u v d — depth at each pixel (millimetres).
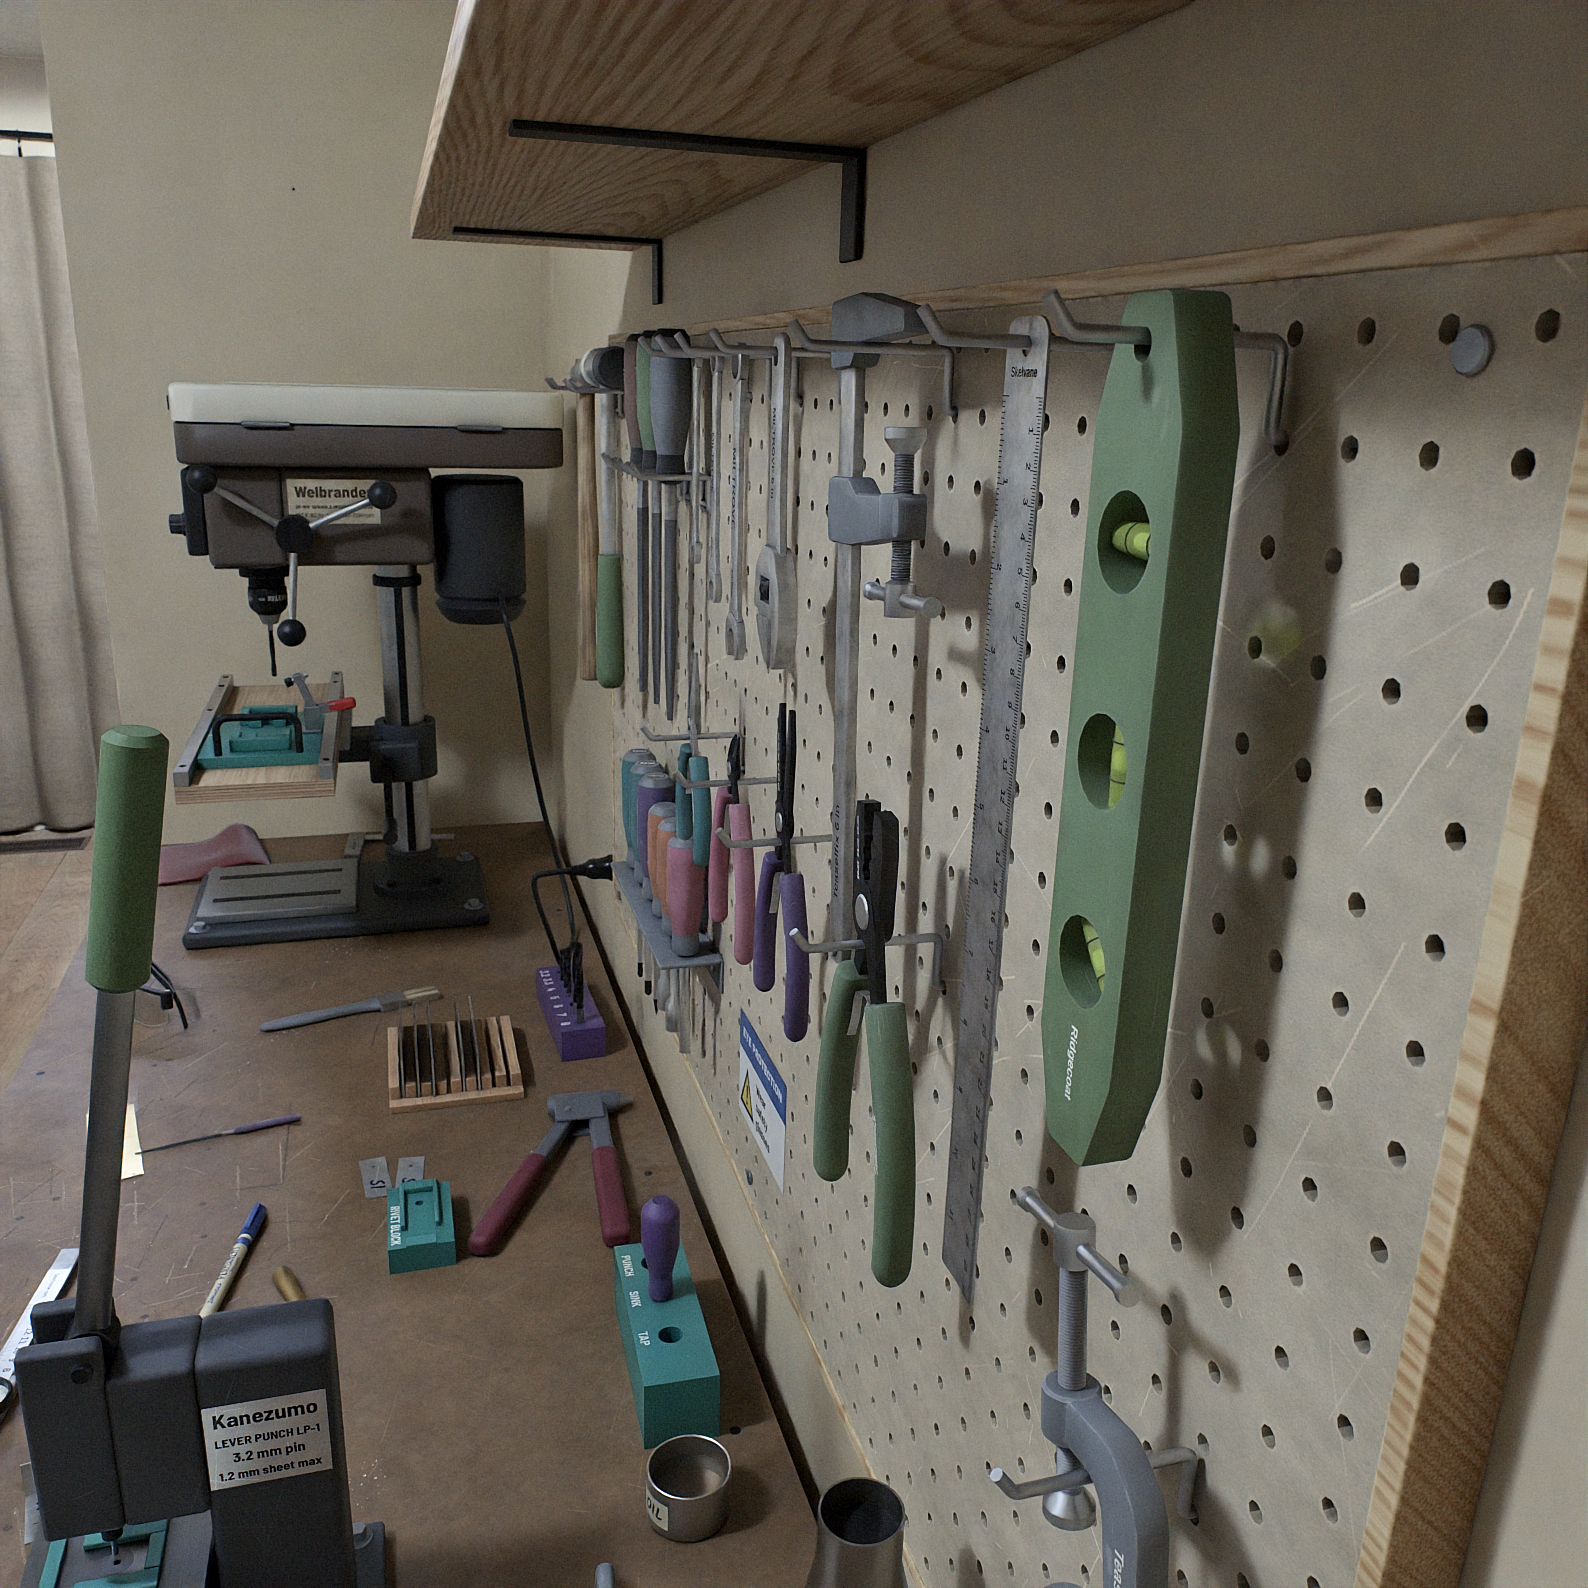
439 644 2043
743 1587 777
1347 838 313
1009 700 405
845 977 558
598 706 1624
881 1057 521
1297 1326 341
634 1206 1133
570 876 1999
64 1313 656
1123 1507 355
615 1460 866
